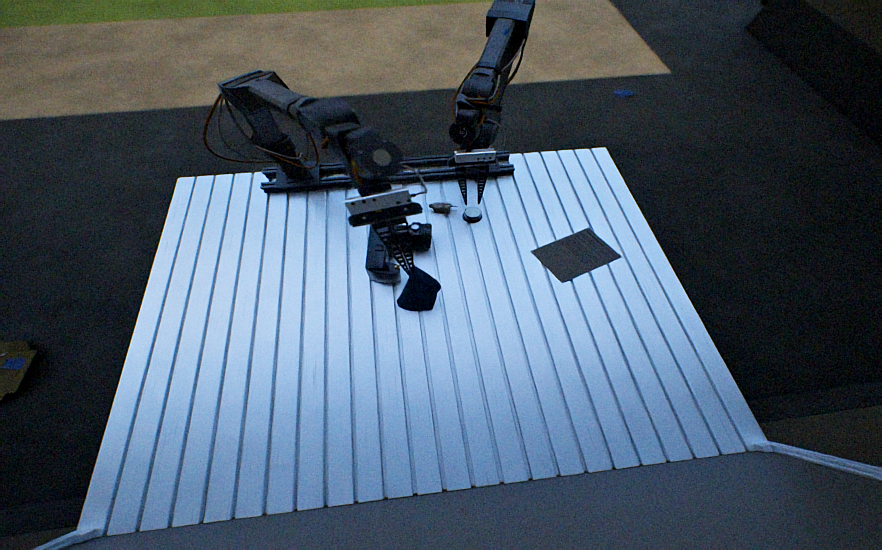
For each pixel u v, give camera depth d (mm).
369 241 697
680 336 723
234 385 666
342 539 456
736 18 2996
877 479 458
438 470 600
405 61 2632
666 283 784
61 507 1154
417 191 911
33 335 1559
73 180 2013
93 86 2445
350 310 757
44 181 2007
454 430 631
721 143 2221
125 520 562
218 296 757
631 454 615
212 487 585
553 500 505
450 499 551
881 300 1686
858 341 1584
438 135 2232
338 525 500
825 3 2358
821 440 878
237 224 853
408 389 666
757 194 2013
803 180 2070
